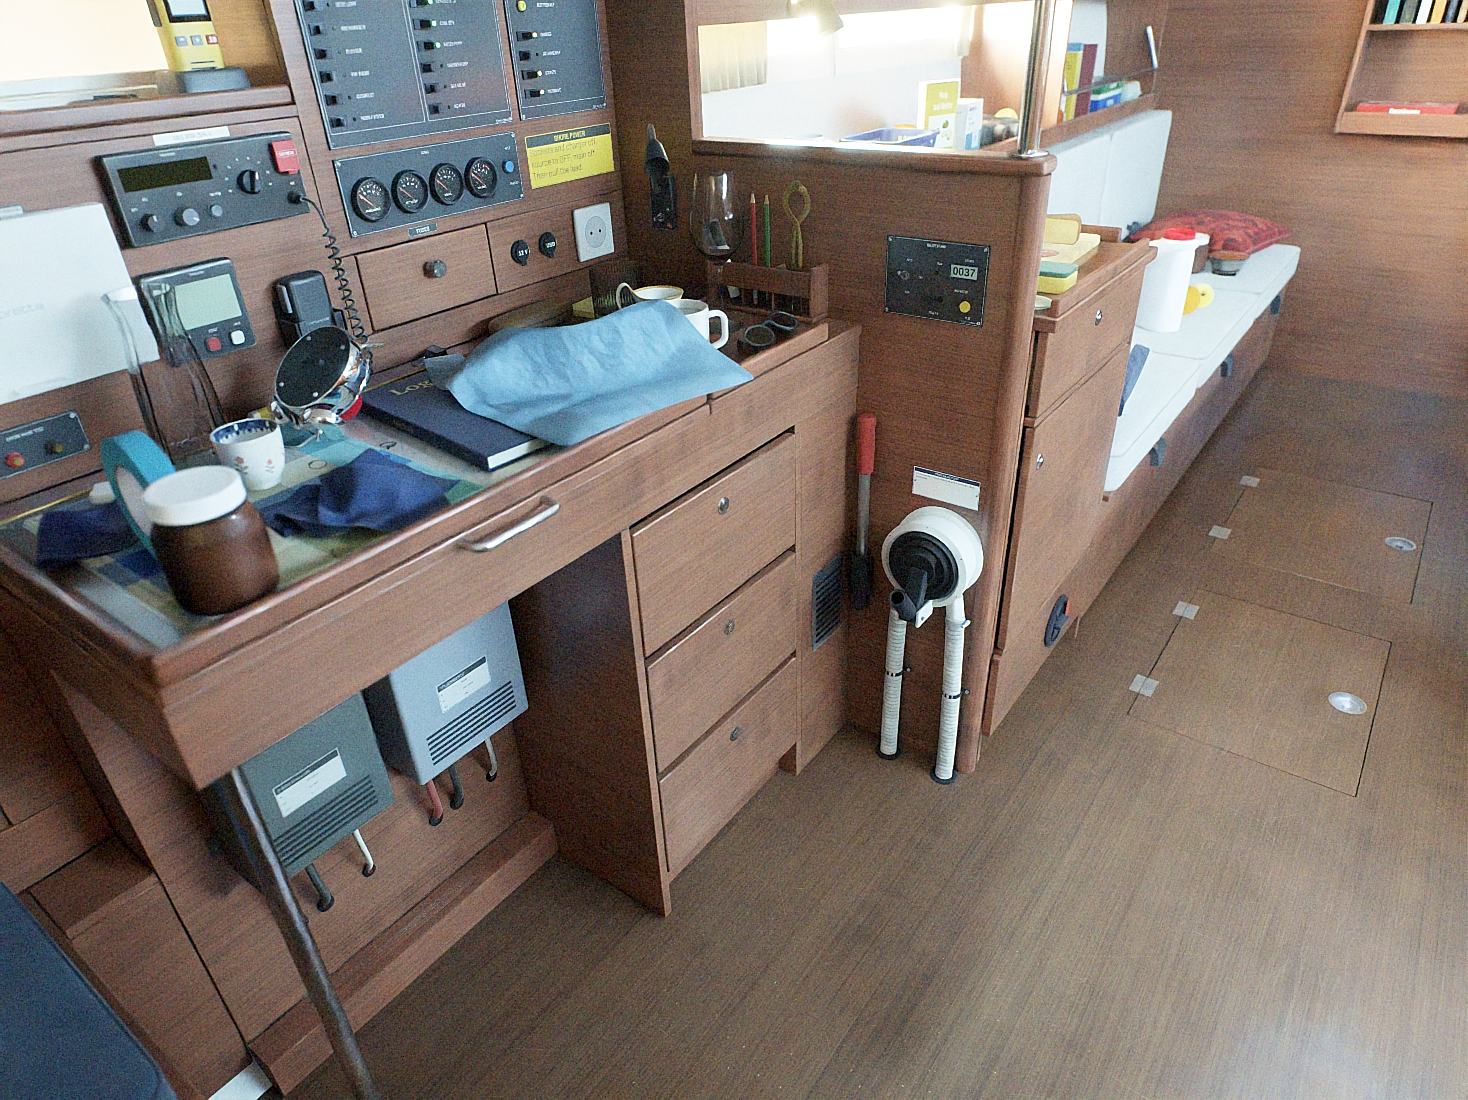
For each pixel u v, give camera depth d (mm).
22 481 1019
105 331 1003
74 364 988
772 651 1525
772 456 1353
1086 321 1462
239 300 1133
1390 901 1467
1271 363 3455
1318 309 3291
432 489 975
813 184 1399
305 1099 1263
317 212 1198
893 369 1456
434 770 1276
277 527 927
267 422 1016
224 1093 1246
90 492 988
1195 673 1966
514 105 1393
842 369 1448
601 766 1401
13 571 837
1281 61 3050
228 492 756
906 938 1443
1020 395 1358
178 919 1124
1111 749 1781
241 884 1180
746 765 1566
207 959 1171
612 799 1425
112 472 848
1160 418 2066
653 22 1442
